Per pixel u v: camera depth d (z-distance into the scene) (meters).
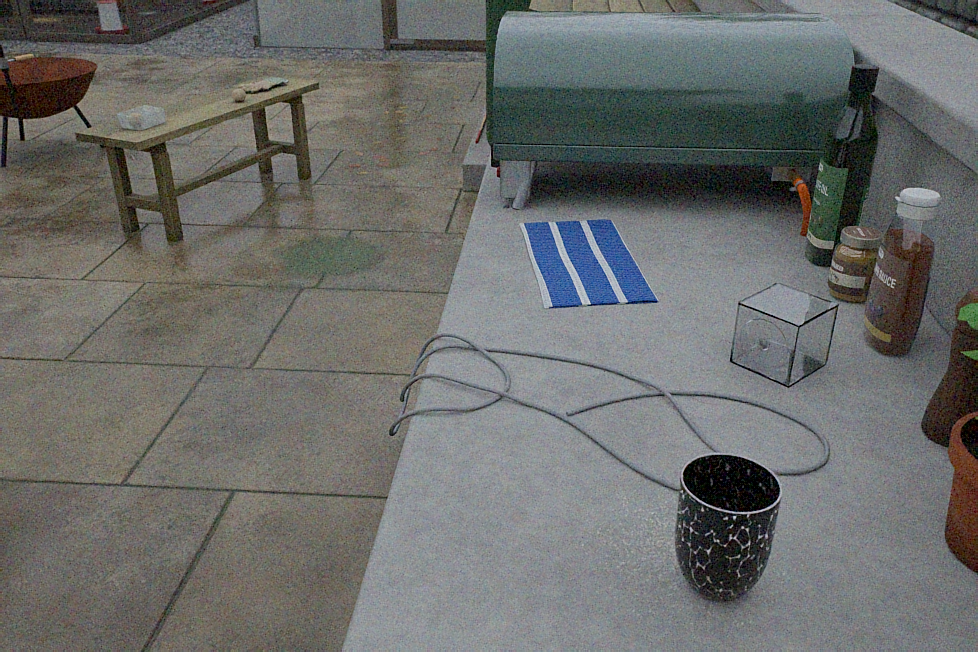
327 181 4.432
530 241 1.326
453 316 1.112
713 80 1.342
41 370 2.770
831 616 0.670
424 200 4.183
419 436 0.877
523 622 0.662
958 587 0.698
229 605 1.892
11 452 2.386
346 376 2.736
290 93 4.188
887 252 0.993
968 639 0.652
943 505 0.786
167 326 3.033
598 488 0.804
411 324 3.048
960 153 1.001
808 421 0.903
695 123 1.360
